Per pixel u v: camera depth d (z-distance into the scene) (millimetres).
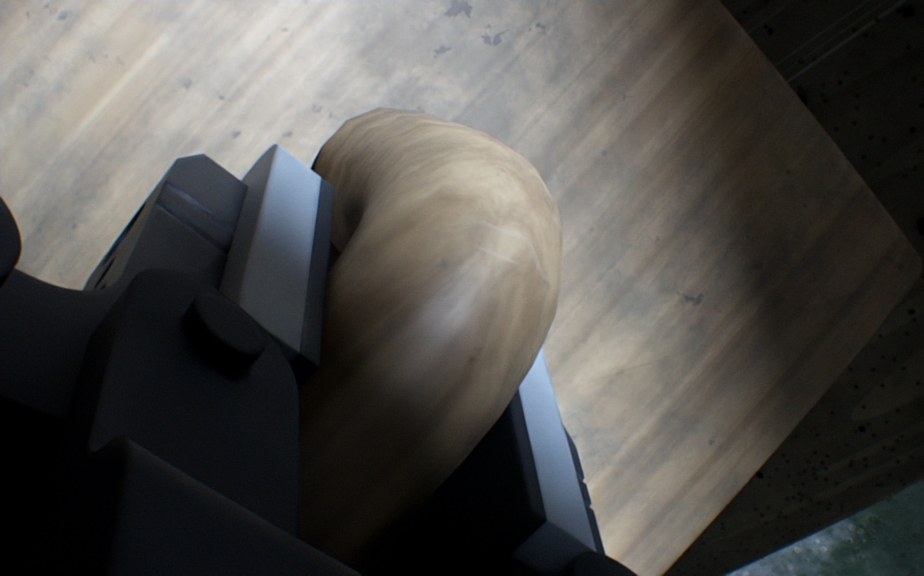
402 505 88
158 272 68
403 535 96
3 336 60
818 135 146
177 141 123
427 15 128
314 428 84
